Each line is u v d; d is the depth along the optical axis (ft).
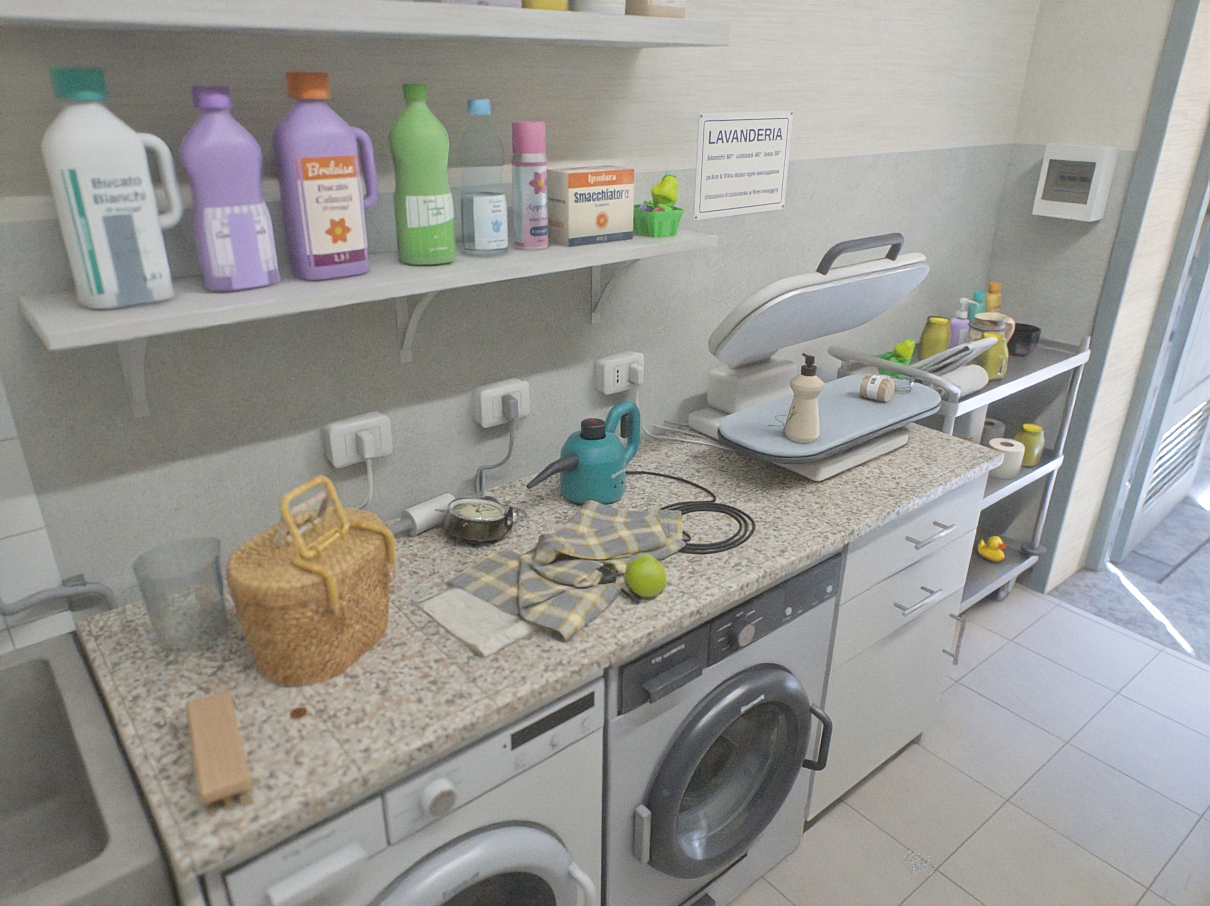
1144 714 8.136
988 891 6.348
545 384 6.053
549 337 5.938
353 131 4.201
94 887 3.110
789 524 5.421
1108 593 10.044
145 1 3.205
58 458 4.231
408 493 5.616
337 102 4.524
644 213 5.423
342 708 3.818
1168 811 7.057
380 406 5.275
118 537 4.537
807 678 5.813
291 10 3.530
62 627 4.480
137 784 3.738
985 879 6.443
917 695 7.161
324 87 3.985
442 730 3.695
